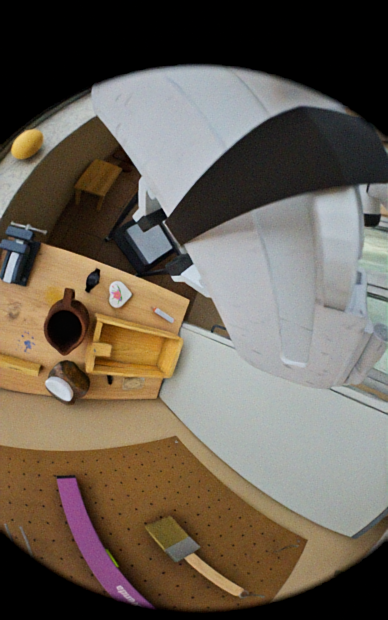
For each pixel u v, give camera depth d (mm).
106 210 912
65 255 332
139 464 329
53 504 100
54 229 683
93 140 257
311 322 50
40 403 347
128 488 240
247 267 50
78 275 383
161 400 763
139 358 605
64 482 153
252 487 346
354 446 202
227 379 516
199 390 593
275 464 330
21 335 297
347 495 147
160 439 465
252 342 88
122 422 493
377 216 127
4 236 202
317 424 291
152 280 1433
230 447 445
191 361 654
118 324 421
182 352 706
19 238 173
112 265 1143
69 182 439
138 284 528
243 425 437
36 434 238
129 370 515
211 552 114
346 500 140
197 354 637
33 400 334
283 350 77
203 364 605
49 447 234
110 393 570
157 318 623
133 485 255
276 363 87
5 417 194
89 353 386
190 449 482
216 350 574
